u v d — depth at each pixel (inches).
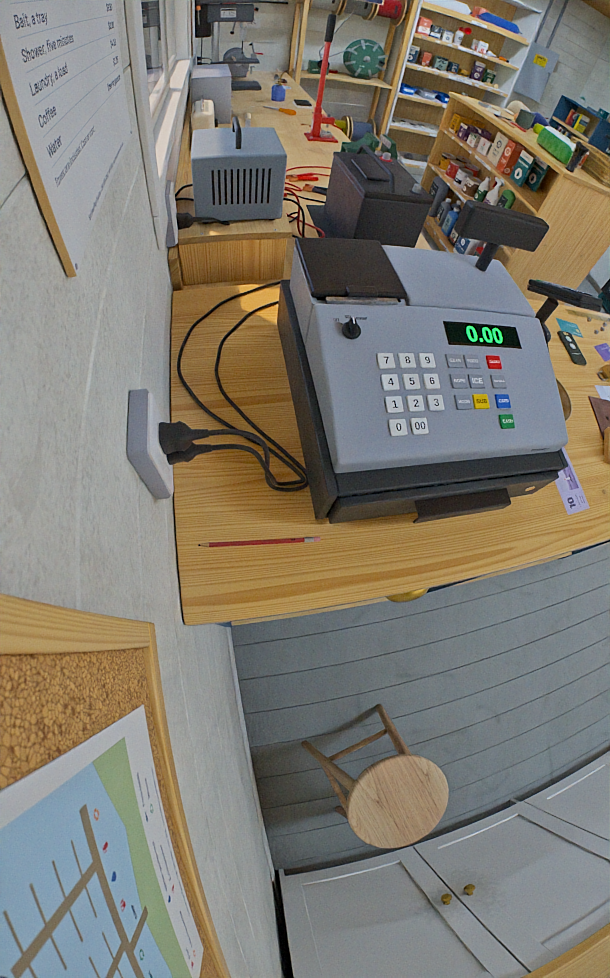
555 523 24.05
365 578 21.55
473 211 16.93
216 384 25.44
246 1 39.89
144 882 5.14
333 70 83.26
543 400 19.95
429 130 99.35
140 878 5.07
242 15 43.44
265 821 43.39
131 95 11.83
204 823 13.66
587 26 49.17
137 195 15.40
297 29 67.57
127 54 9.82
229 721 33.63
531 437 19.59
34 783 3.48
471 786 46.82
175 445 15.28
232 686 44.74
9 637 3.79
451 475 19.59
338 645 54.29
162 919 5.00
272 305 28.78
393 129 107.61
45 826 3.28
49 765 3.98
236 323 27.71
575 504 24.80
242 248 27.99
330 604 20.87
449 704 51.92
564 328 32.69
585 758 48.45
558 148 45.79
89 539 8.90
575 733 50.33
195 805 13.17
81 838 3.93
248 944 12.90
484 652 55.32
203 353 26.36
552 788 42.95
